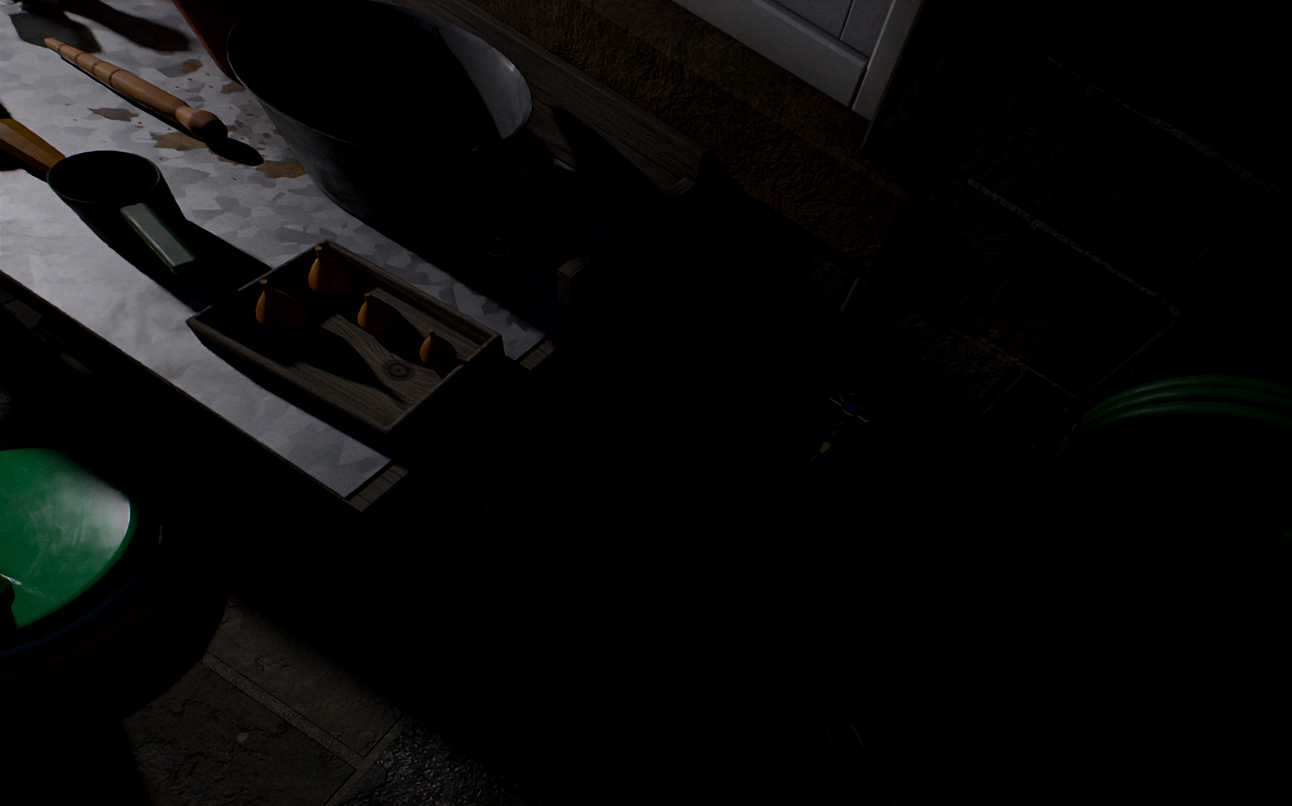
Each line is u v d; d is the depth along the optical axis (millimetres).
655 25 679
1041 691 1300
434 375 590
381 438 531
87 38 691
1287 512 558
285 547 1218
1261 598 836
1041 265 665
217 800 995
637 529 1464
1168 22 477
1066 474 744
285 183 667
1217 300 599
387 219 661
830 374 927
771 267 840
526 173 792
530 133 818
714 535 1517
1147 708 1155
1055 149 579
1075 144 568
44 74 648
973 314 745
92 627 975
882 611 1393
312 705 1098
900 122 624
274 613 1154
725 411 1133
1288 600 817
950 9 538
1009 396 803
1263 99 487
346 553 1246
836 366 911
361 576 1232
